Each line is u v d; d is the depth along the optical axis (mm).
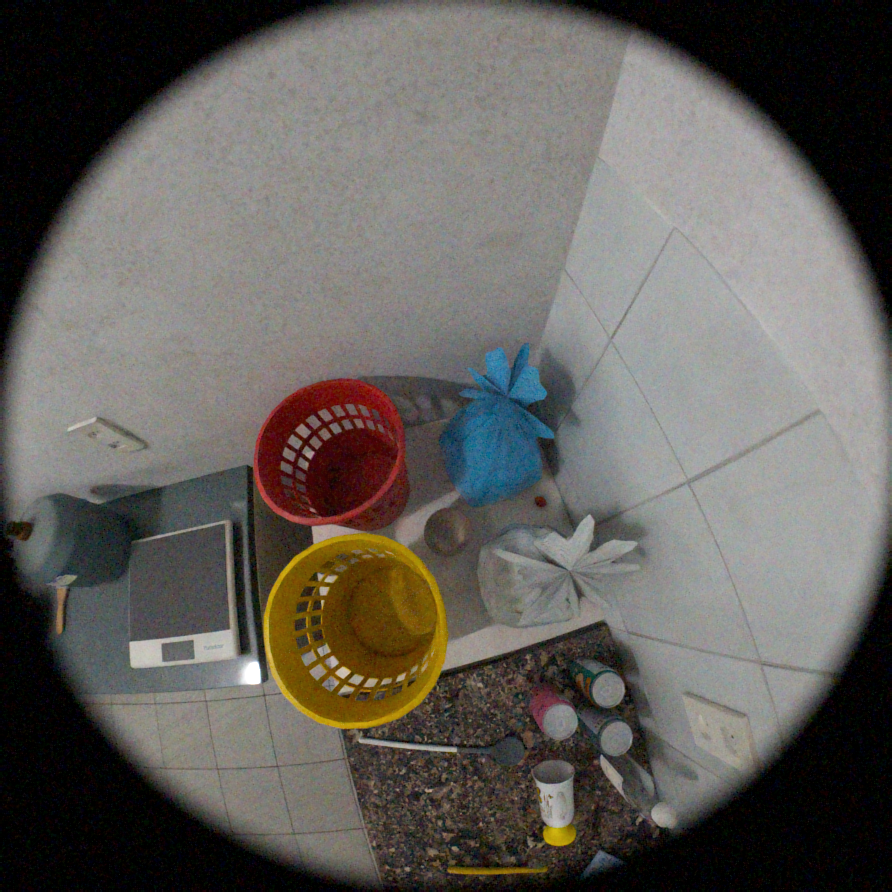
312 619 870
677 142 214
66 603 598
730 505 270
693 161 208
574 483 626
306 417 562
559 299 505
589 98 253
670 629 393
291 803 1049
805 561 196
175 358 416
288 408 520
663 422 344
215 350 430
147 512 704
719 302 233
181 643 556
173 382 454
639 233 297
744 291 210
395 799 465
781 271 175
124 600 613
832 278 143
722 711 285
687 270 255
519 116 264
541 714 441
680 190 233
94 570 554
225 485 732
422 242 376
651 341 330
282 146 241
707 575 313
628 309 355
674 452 339
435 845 426
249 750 1140
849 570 159
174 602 589
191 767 1081
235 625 583
